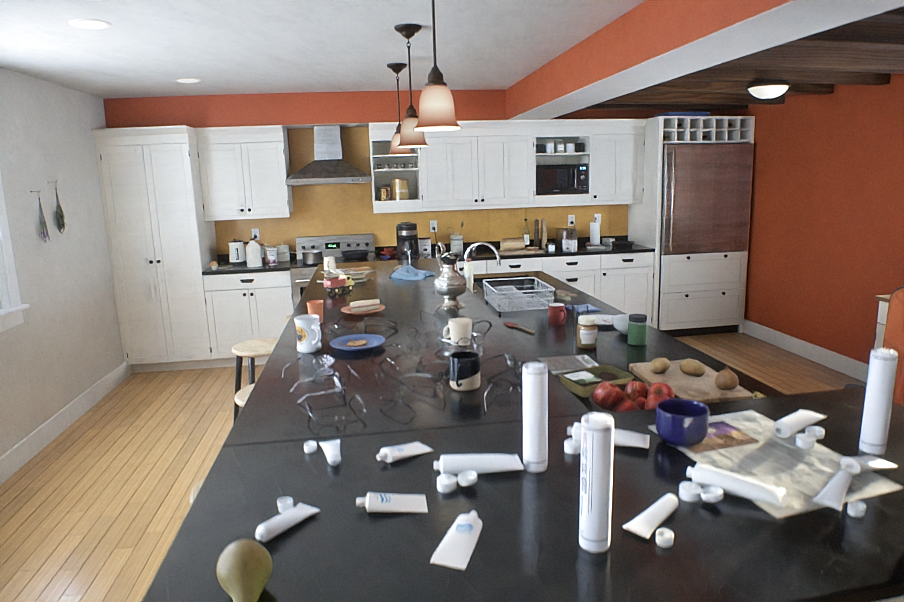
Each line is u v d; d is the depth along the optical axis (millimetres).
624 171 5900
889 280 4277
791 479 1133
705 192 5679
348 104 5401
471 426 1447
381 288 3350
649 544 954
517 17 3053
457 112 5557
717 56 2714
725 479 1085
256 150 5358
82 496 3194
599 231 6138
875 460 1172
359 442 1376
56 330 4123
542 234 6075
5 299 3563
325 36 3314
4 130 3594
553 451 1299
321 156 5552
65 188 4359
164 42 3254
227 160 5337
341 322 2567
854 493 1070
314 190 5828
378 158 5853
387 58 3990
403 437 1396
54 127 4226
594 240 6139
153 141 4963
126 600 2359
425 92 2140
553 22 3171
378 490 1157
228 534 1018
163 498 3168
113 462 3602
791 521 996
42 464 3582
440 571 908
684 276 5819
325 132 5522
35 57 3395
